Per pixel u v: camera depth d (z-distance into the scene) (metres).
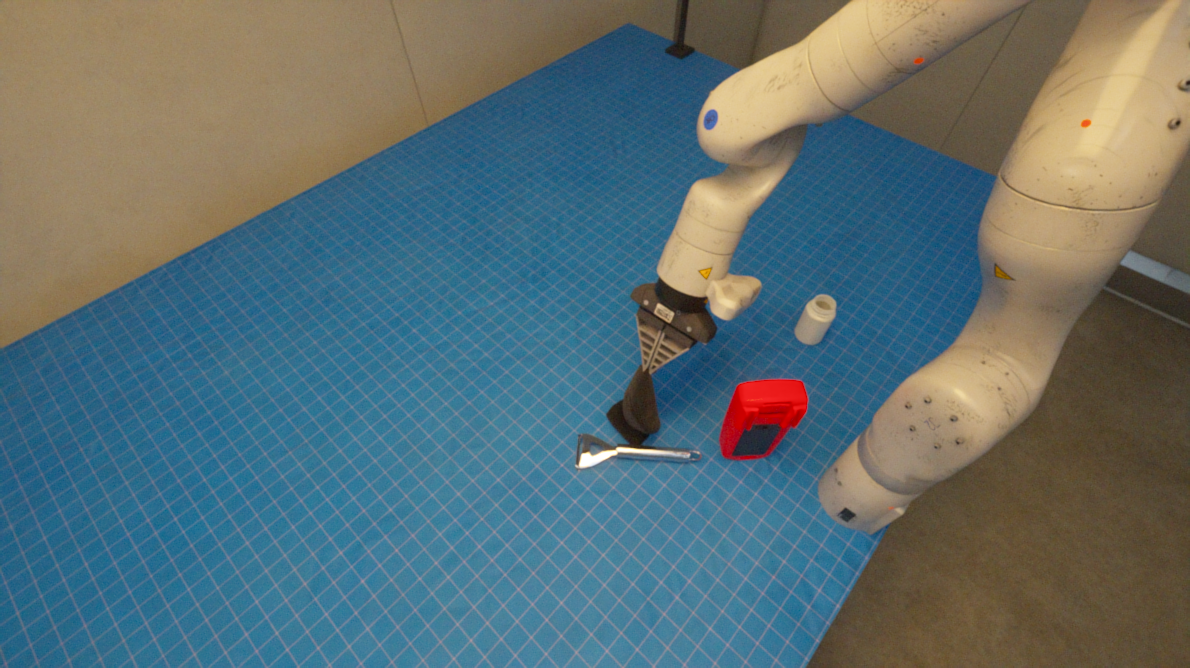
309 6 1.002
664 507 0.735
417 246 1.031
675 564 0.692
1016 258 0.379
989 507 1.549
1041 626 1.370
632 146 1.221
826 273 0.992
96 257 0.966
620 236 1.048
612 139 1.237
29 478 0.757
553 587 0.675
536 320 0.926
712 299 0.554
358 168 1.172
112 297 0.954
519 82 1.382
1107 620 1.378
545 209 1.094
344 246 1.030
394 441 0.792
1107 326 1.937
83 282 0.972
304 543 0.706
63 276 0.944
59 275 0.939
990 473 1.610
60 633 0.644
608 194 1.122
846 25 0.372
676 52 1.451
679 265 0.554
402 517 0.726
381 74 1.180
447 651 0.634
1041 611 1.390
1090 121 0.321
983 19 0.316
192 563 0.691
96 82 0.838
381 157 1.195
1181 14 0.294
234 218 1.111
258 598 0.667
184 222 1.044
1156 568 1.452
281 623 0.651
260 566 0.689
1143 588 1.423
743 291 0.558
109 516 0.726
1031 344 0.457
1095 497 1.567
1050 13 1.708
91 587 0.674
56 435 0.796
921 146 1.224
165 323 0.920
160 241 1.030
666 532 0.716
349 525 0.720
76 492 0.746
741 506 0.736
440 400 0.833
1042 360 0.461
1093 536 1.502
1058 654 1.333
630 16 1.691
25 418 0.813
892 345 0.896
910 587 1.423
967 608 1.394
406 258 1.012
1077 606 1.397
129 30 0.834
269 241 1.038
